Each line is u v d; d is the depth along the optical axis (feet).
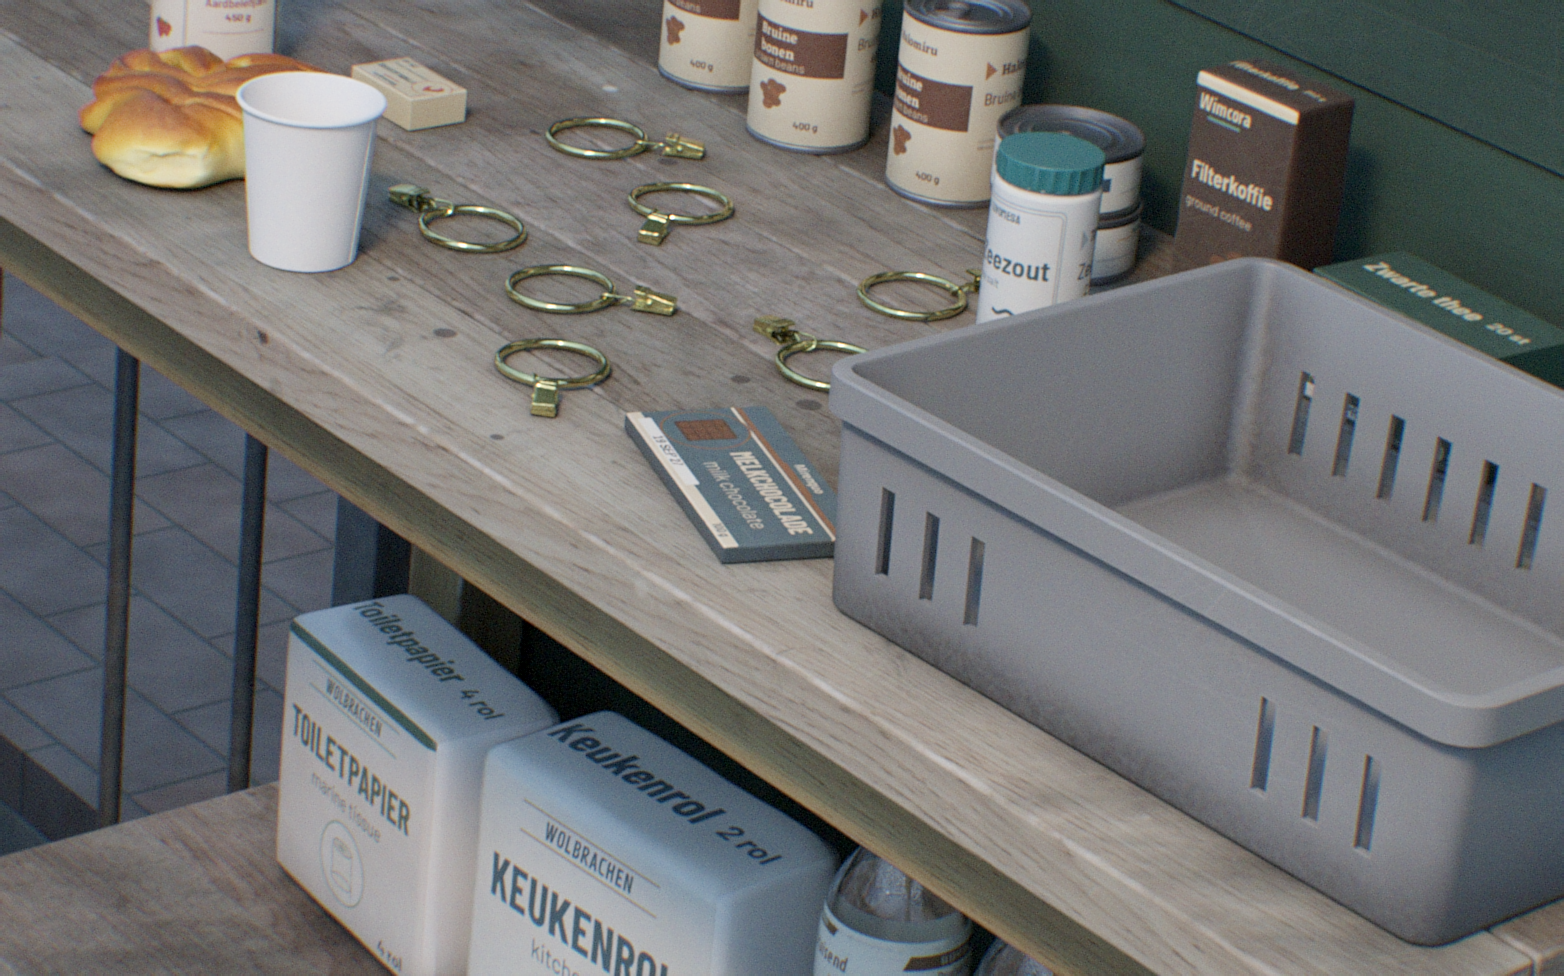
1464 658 7.178
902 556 6.995
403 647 9.873
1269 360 7.623
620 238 8.490
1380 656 6.277
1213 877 6.493
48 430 14.711
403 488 7.975
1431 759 6.246
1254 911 6.415
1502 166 8.103
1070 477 7.452
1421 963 6.328
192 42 8.950
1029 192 7.879
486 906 9.411
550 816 9.191
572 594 7.640
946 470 6.838
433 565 10.556
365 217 8.463
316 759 9.955
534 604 7.731
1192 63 8.656
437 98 8.895
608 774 9.232
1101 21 8.828
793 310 8.254
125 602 10.526
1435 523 7.675
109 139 8.489
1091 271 7.999
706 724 7.416
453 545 7.887
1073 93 8.919
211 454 14.664
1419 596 7.369
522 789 9.242
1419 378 7.385
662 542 7.320
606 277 8.250
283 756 10.098
